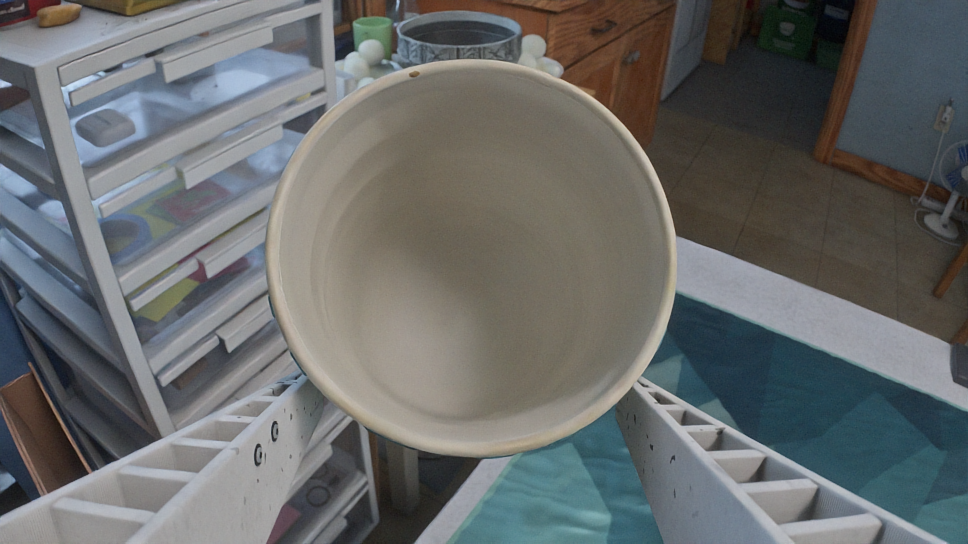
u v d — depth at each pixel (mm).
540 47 1179
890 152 2535
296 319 118
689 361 555
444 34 1109
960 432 485
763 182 2522
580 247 169
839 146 2658
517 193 177
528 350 200
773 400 519
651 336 118
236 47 509
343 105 123
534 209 178
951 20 2105
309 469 862
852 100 2521
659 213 126
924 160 2459
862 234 2248
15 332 877
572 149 142
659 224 126
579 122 135
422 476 1331
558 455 468
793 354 566
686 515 90
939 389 531
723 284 650
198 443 87
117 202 469
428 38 1098
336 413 912
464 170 171
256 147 575
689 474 90
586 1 1355
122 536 62
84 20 489
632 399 126
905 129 2445
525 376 196
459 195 186
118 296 505
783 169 2641
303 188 126
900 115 2429
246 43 517
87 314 604
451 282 207
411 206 186
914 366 557
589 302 167
